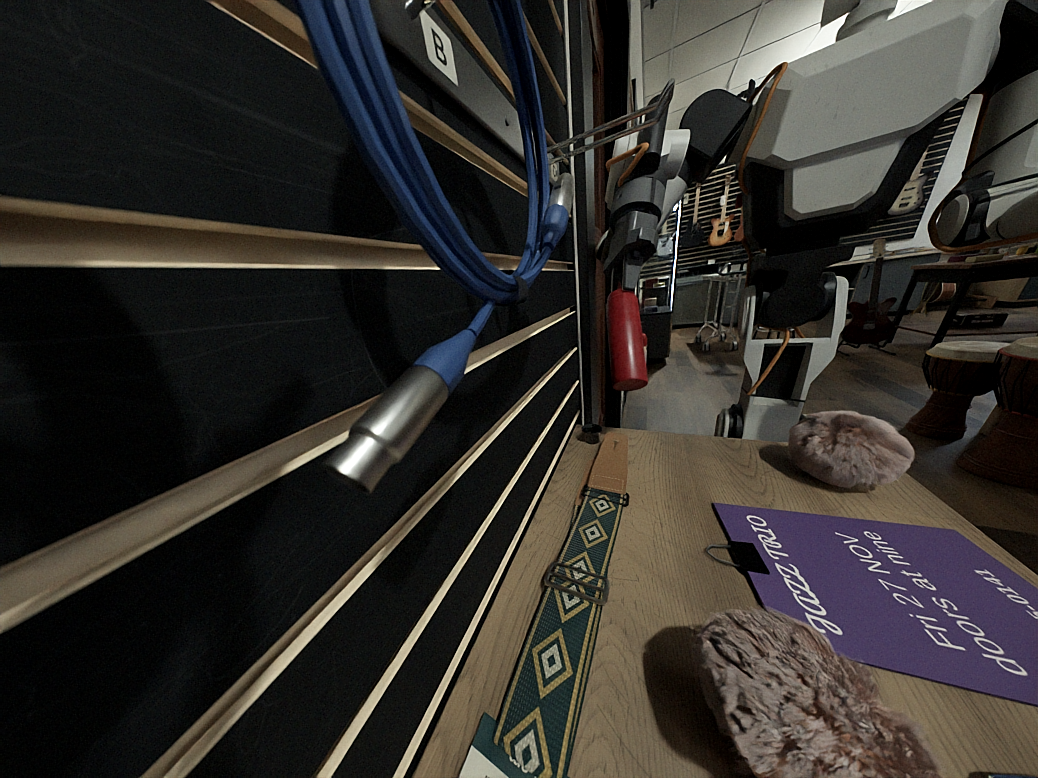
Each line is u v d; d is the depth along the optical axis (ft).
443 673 0.669
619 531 1.044
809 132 1.532
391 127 0.265
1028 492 3.586
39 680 0.209
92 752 0.231
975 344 4.350
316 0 0.209
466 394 0.699
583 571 0.853
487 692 0.675
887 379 6.905
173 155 0.254
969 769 0.486
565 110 1.337
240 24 0.290
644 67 8.229
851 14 1.437
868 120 1.423
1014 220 1.236
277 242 0.364
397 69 0.467
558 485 1.336
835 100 1.445
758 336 12.212
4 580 0.216
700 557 0.906
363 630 0.461
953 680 0.574
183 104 0.258
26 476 0.200
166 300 0.255
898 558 0.806
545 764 0.538
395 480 0.507
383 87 0.248
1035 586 0.708
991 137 1.379
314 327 0.370
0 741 0.197
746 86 9.975
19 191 0.193
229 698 0.343
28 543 0.202
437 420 0.604
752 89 1.931
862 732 0.360
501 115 0.758
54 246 0.228
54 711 0.215
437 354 0.337
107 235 0.250
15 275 0.193
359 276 0.424
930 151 10.906
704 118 1.809
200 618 0.285
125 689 0.245
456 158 0.618
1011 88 1.312
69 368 0.213
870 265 11.623
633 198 1.422
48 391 0.206
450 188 0.605
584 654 0.674
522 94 0.573
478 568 0.797
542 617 0.769
